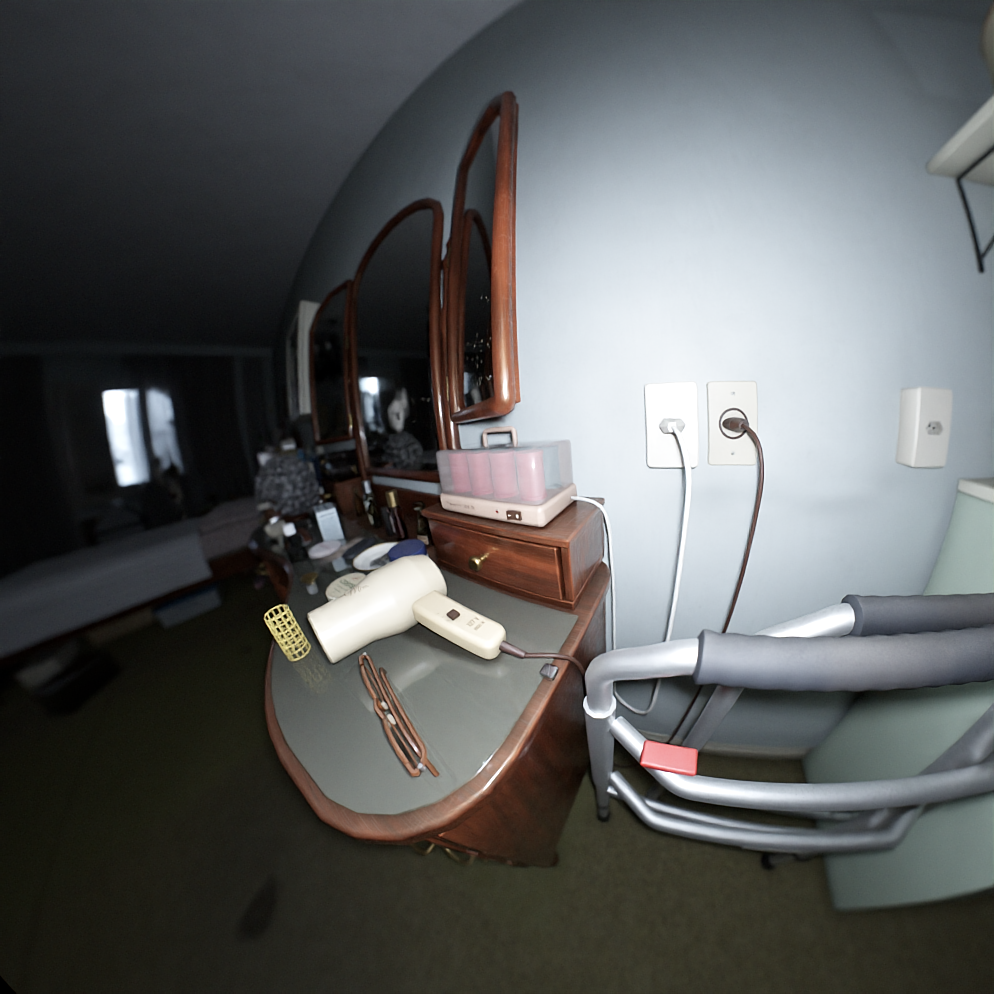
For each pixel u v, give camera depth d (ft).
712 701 0.553
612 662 0.483
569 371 1.275
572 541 0.874
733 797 0.268
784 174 0.602
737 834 0.319
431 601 0.735
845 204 0.521
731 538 1.098
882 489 0.728
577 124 0.888
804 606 0.964
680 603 1.262
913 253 0.429
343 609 0.520
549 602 0.961
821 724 0.925
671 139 0.750
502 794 0.371
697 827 0.389
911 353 0.561
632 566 1.338
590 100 0.801
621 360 1.162
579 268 1.138
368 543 1.340
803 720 0.990
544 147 1.008
